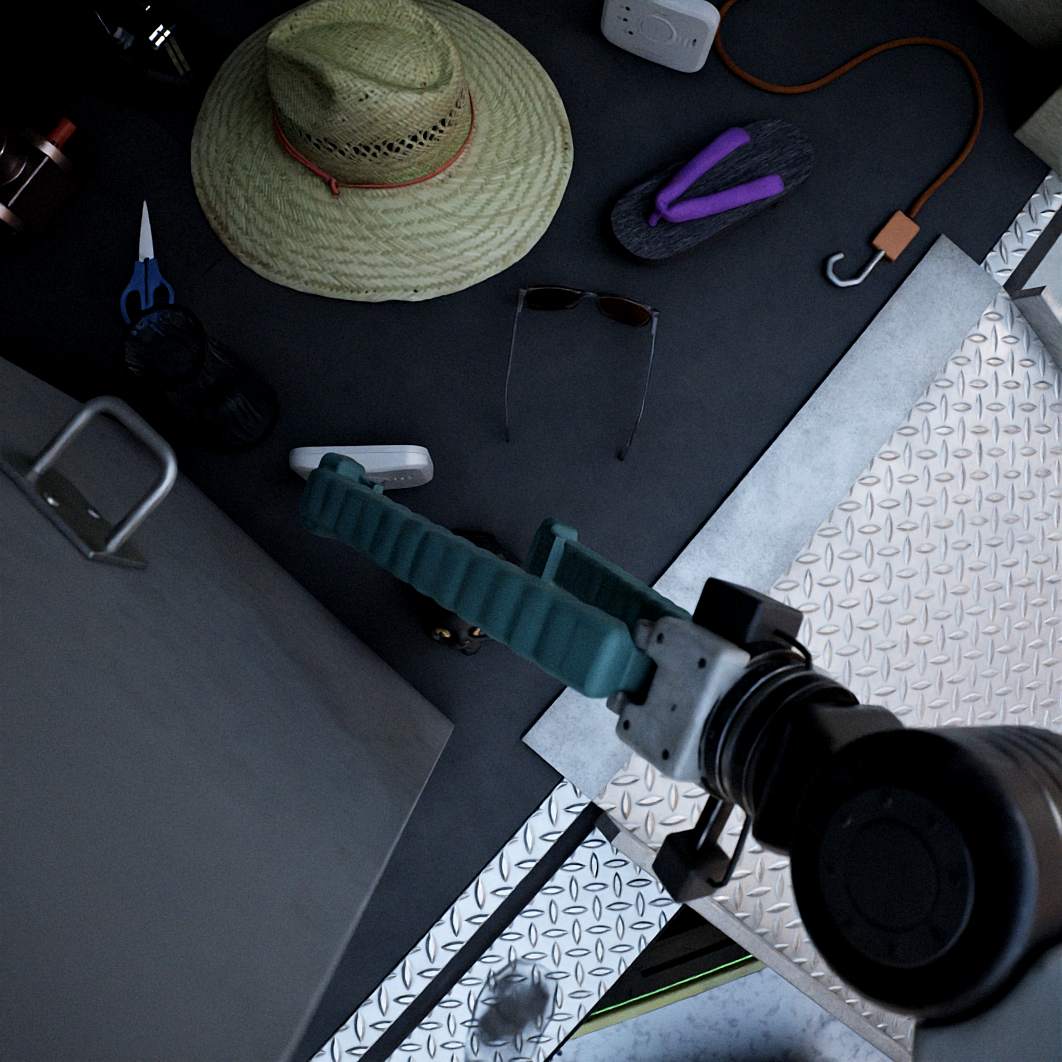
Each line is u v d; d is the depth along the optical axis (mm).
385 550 478
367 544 491
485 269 844
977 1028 218
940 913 228
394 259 826
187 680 310
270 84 747
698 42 832
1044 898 214
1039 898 212
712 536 815
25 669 211
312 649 563
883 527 841
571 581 604
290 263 830
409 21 721
